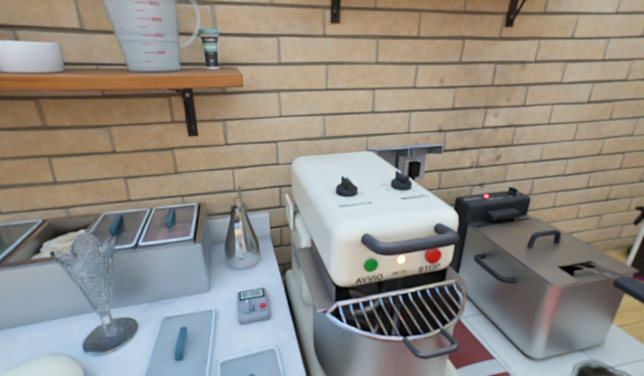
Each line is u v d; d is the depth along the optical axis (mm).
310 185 628
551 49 1008
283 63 822
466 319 880
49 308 653
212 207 904
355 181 628
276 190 937
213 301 710
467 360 752
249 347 602
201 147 843
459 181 1099
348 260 491
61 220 769
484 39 943
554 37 1001
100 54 712
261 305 667
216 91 802
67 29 687
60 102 725
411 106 953
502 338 825
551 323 717
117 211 799
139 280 681
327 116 898
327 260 524
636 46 1088
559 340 748
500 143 1087
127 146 791
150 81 566
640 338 1017
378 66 885
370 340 485
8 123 715
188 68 734
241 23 761
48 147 750
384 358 491
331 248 499
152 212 795
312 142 913
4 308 630
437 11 878
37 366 505
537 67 1018
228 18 751
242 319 644
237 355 575
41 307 648
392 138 974
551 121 1109
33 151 745
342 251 485
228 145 859
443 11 882
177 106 789
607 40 1053
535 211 1247
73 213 814
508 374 726
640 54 1104
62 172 775
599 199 1316
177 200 871
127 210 805
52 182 782
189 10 726
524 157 1136
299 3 778
